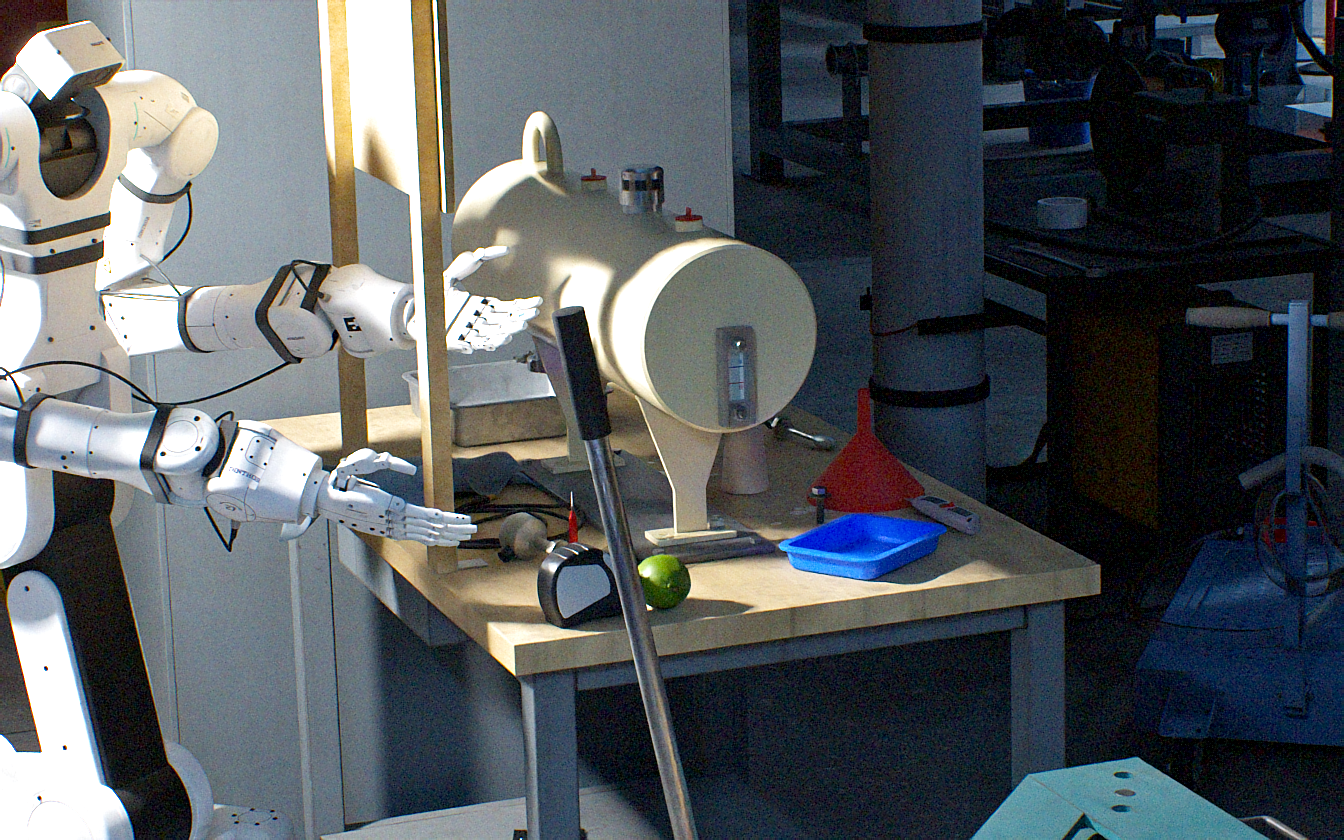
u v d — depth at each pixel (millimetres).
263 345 4135
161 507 4780
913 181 6351
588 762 5099
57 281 3974
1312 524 6247
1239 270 6395
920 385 6438
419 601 4358
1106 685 5983
